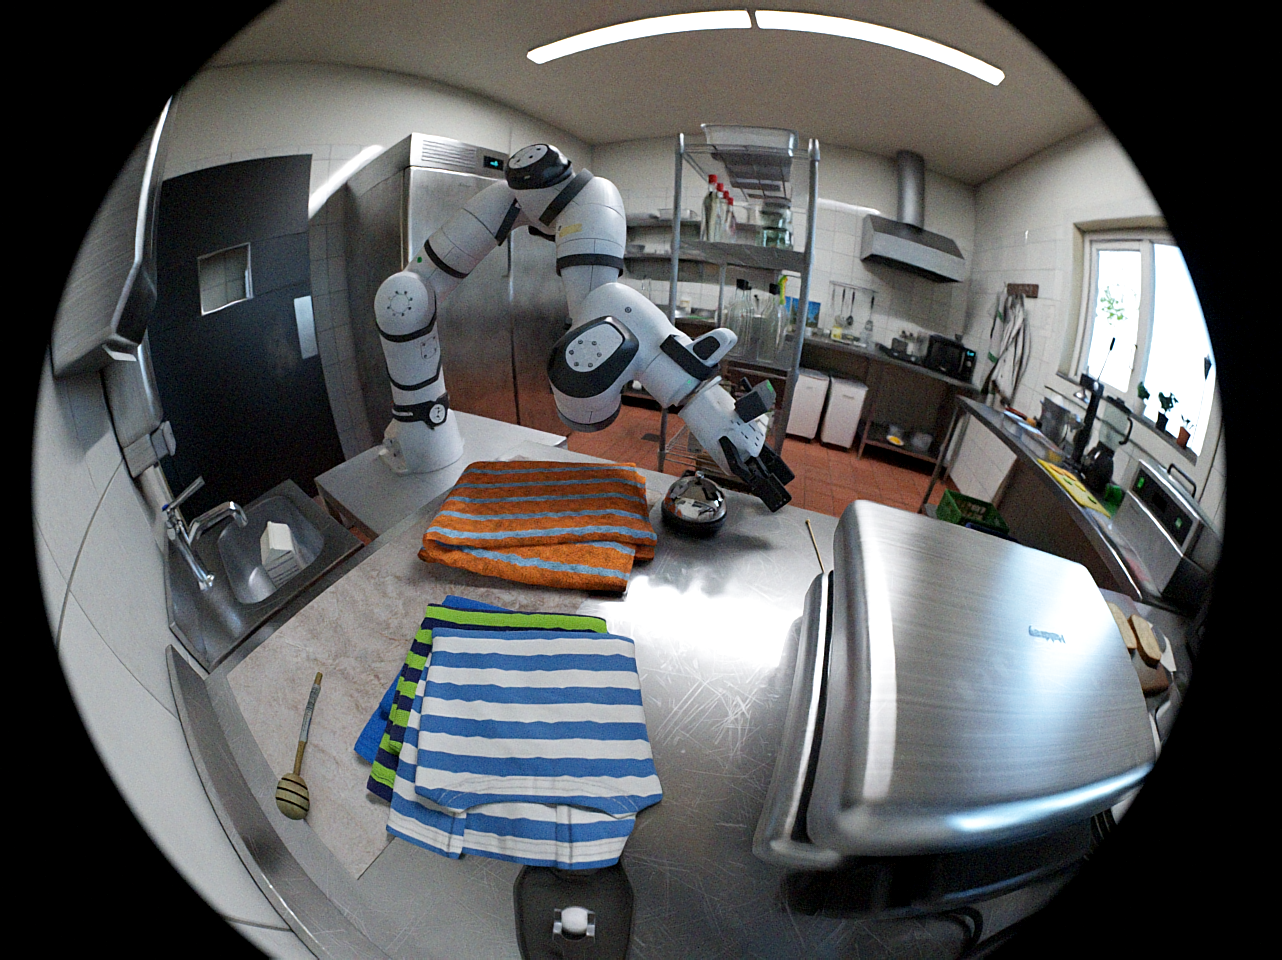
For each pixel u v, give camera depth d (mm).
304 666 222
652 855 145
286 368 1159
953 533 208
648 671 275
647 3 648
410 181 992
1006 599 145
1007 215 1149
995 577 163
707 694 255
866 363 2811
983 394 1821
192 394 723
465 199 1281
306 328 1192
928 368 2220
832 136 1802
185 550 253
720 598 346
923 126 1077
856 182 2062
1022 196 881
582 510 411
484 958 64
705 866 136
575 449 2656
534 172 423
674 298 1106
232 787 80
